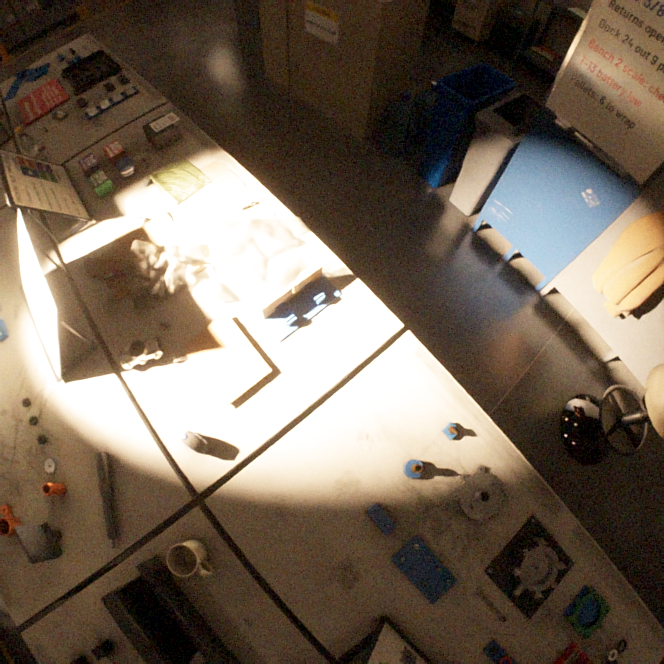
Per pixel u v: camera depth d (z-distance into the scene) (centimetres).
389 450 93.2
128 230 119.1
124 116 146.1
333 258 115.2
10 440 90.4
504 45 318.9
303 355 102.9
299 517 86.4
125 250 115.8
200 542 82.2
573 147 135.3
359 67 207.6
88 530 82.5
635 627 68.9
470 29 316.0
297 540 84.2
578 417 173.4
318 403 163.6
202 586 78.8
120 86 157.3
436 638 73.7
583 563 79.1
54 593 74.5
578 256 168.5
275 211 122.3
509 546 82.1
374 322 107.0
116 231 119.0
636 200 123.4
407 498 88.3
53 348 91.4
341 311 108.2
